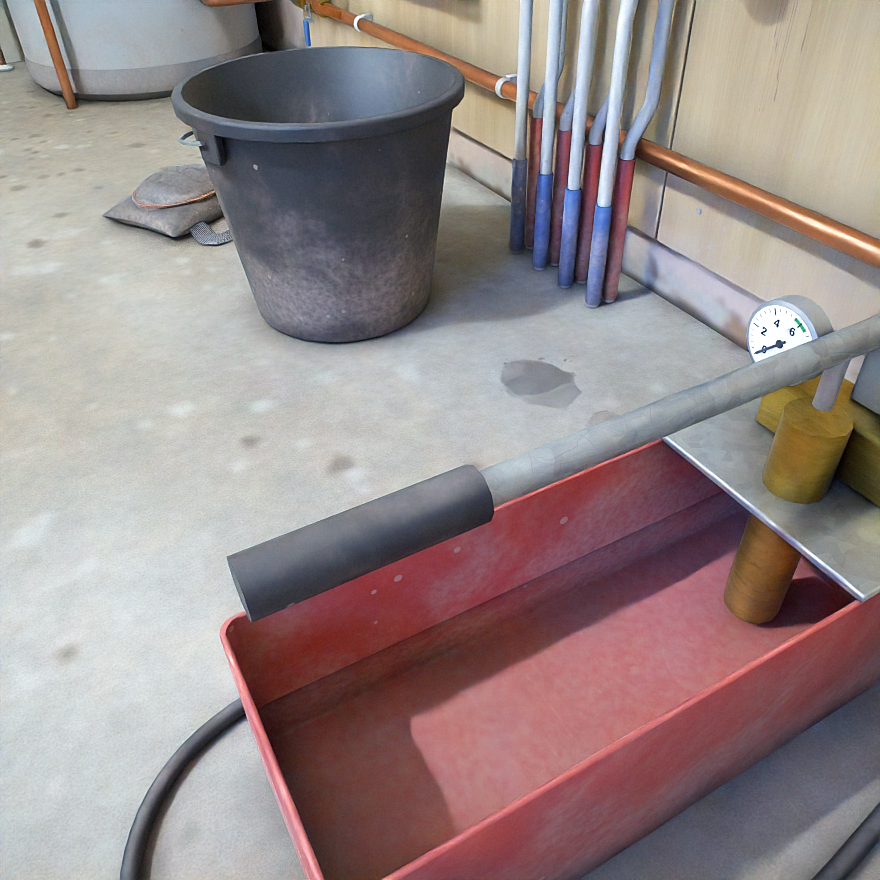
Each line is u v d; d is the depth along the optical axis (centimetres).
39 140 152.9
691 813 48.9
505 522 50.5
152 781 51.2
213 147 76.4
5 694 56.4
